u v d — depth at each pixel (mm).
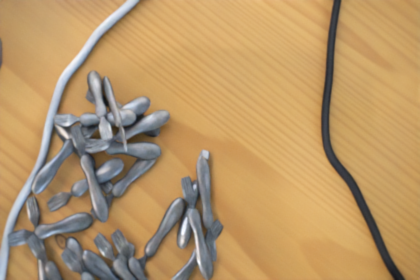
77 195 489
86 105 507
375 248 489
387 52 519
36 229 479
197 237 478
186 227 483
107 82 495
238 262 485
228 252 487
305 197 496
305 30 522
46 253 485
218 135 504
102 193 482
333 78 514
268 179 498
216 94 510
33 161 498
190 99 509
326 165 501
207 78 513
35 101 507
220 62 516
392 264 481
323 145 500
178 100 509
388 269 482
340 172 494
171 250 486
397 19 525
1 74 511
